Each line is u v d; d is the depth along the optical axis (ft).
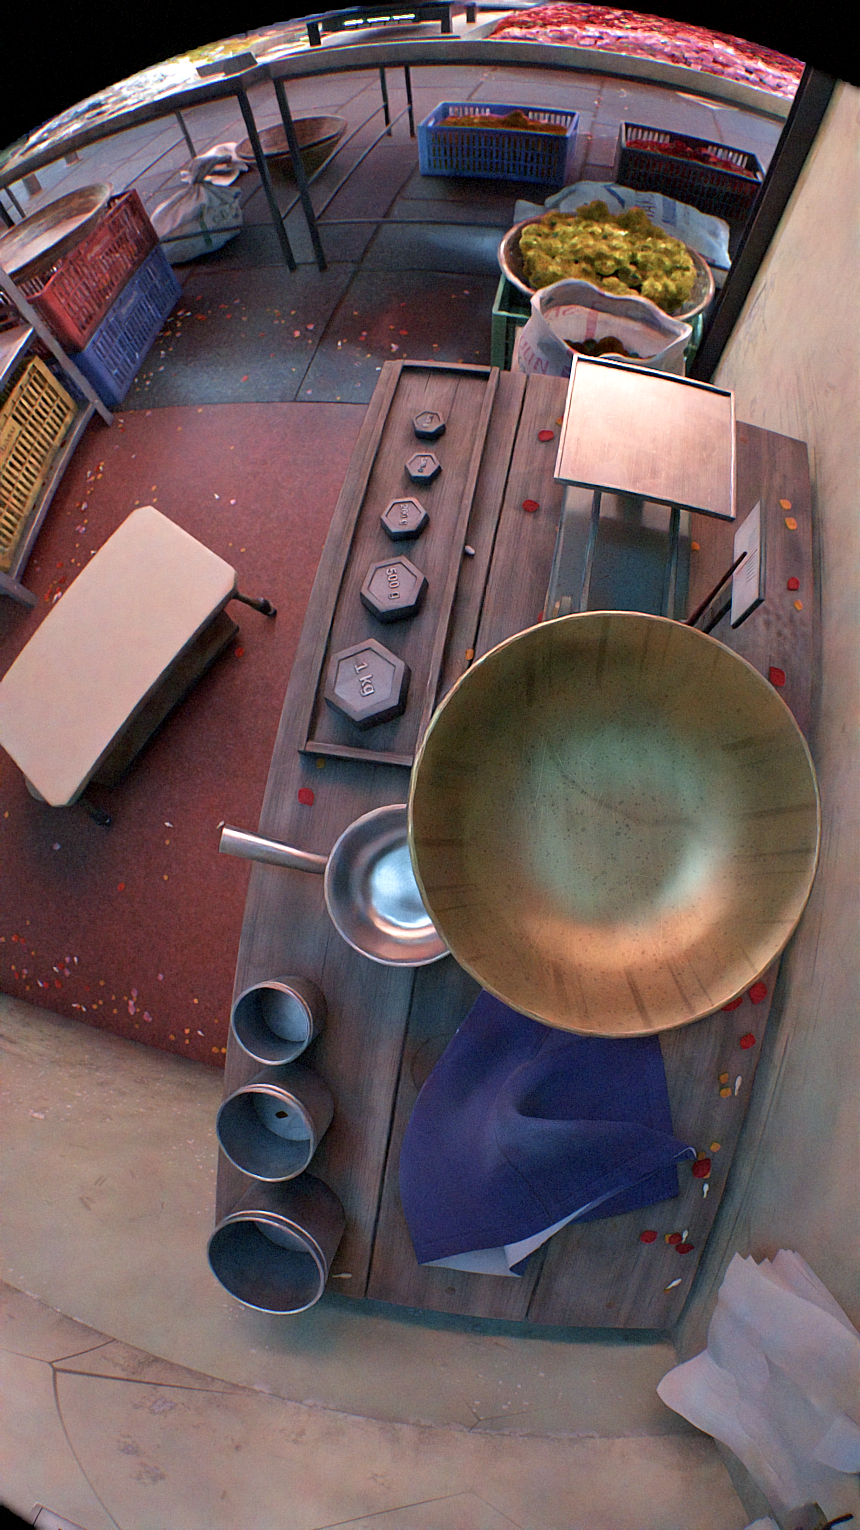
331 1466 1.180
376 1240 1.984
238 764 4.746
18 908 4.663
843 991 1.717
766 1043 2.150
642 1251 1.977
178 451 4.953
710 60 1.648
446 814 1.424
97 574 4.026
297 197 4.366
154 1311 1.705
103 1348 1.387
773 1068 2.045
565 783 1.555
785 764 1.367
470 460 2.140
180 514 4.901
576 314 3.006
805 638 2.130
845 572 2.019
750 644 2.127
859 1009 1.605
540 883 1.539
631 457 1.629
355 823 1.897
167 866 4.692
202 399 4.988
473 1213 1.922
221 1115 1.713
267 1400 1.425
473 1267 1.965
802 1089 1.807
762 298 2.822
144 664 3.974
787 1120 1.842
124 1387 1.241
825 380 2.105
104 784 4.736
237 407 4.984
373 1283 1.968
